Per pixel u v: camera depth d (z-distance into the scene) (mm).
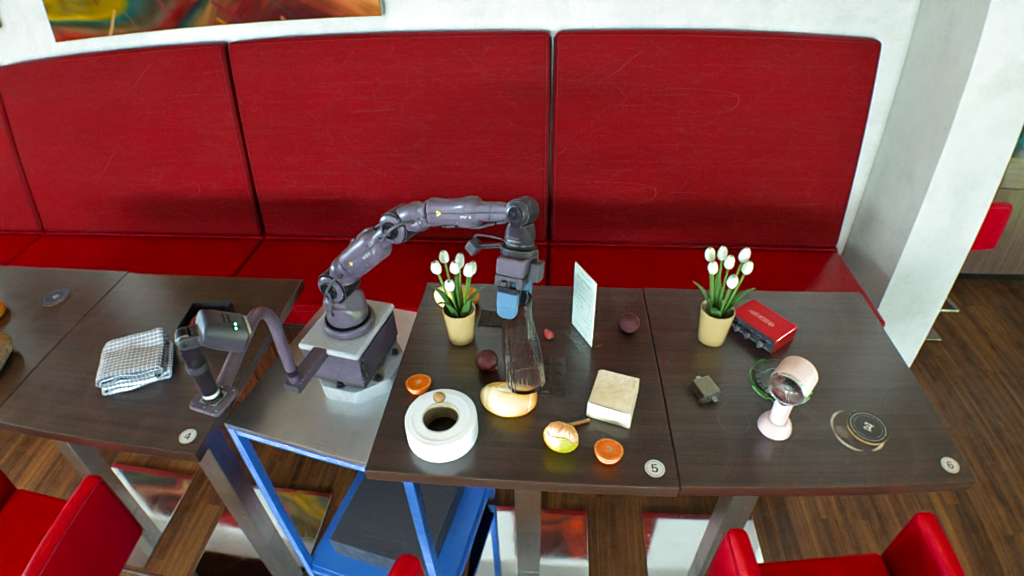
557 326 1463
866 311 1464
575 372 1323
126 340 1352
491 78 2118
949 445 1080
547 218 2380
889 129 2148
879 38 1990
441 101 2173
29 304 1602
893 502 2024
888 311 2223
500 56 2080
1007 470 2065
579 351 1382
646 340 1407
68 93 2292
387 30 2161
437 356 1383
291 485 2221
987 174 1833
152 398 1278
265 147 2331
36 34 2256
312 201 2424
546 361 1346
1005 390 2438
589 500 2137
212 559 1929
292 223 2486
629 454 1125
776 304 1507
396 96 2180
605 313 1501
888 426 1139
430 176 2318
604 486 1068
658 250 2341
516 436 1173
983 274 3176
